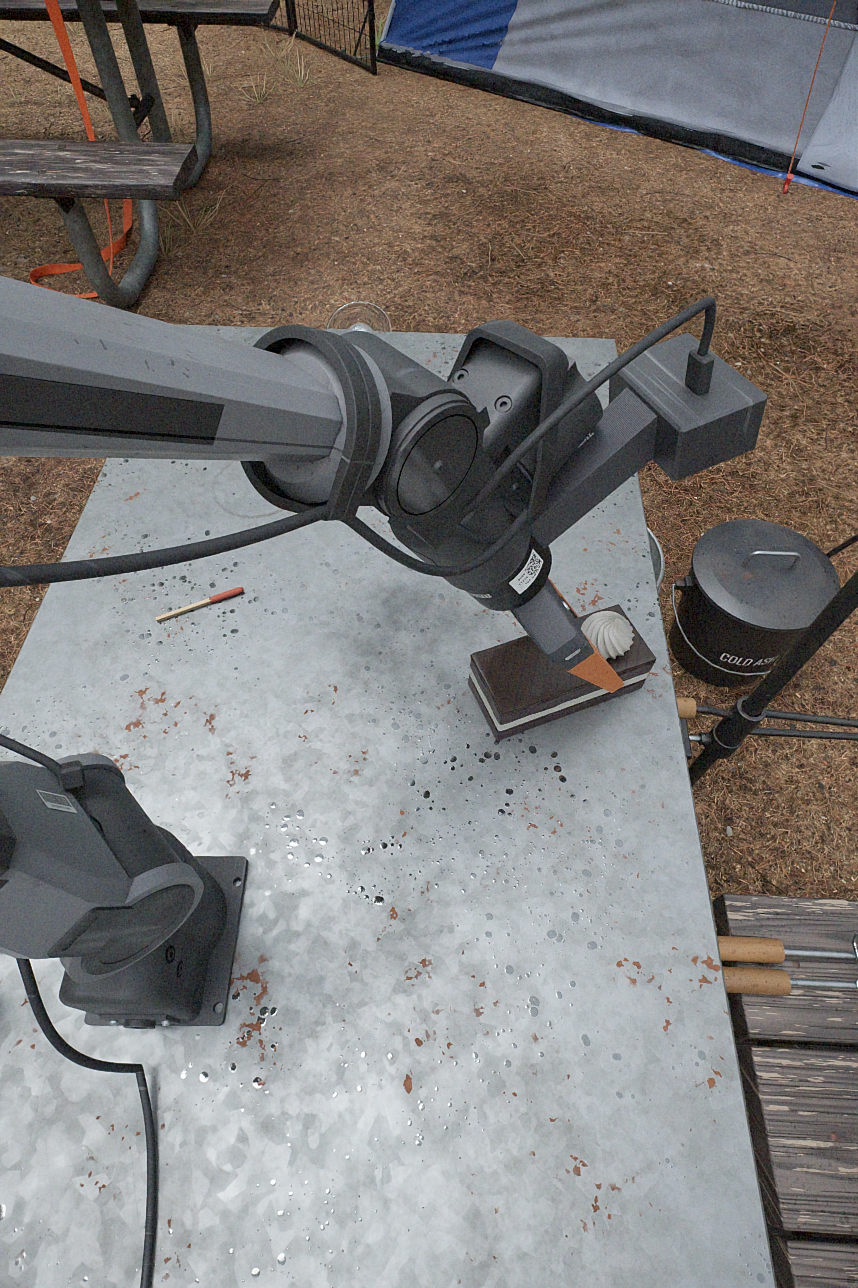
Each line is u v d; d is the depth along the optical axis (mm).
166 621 549
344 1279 334
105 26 1882
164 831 363
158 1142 363
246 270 2266
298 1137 365
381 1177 356
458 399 252
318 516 228
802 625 1185
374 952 415
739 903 722
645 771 480
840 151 2528
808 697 1387
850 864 1203
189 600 561
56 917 257
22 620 1482
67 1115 369
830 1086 633
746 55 2565
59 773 303
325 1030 392
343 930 422
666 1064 384
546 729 498
